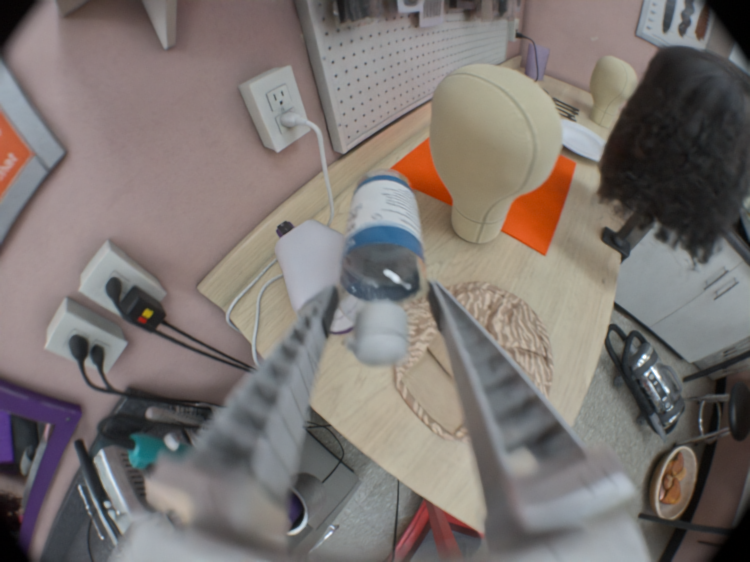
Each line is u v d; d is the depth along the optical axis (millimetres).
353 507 901
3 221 86
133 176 222
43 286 161
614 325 948
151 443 186
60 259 175
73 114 119
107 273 218
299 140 404
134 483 235
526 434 52
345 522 866
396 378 344
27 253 130
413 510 867
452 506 252
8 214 90
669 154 158
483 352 76
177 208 298
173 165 261
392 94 467
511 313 345
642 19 317
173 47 166
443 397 326
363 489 941
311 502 335
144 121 197
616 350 1035
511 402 60
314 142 432
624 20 393
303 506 333
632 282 926
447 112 248
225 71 237
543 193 480
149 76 168
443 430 302
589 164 527
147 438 186
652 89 149
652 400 713
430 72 508
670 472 553
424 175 538
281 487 52
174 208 294
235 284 442
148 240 281
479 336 88
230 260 407
